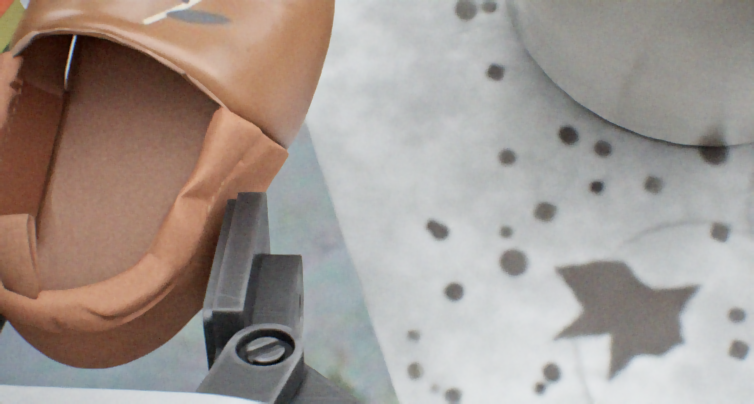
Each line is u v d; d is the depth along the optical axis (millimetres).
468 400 314
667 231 328
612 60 293
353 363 318
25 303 179
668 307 319
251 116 197
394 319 325
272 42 201
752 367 310
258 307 183
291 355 164
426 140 347
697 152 337
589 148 341
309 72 212
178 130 229
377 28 364
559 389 313
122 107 231
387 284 330
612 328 318
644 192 334
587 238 330
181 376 320
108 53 233
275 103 202
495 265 329
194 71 187
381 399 313
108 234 226
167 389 319
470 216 336
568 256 328
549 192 337
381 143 348
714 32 250
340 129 351
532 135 344
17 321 183
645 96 305
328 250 332
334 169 346
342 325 322
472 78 354
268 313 182
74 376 323
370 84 356
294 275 191
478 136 346
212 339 174
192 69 187
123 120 230
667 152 338
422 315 325
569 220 332
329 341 321
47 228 225
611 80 307
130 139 230
